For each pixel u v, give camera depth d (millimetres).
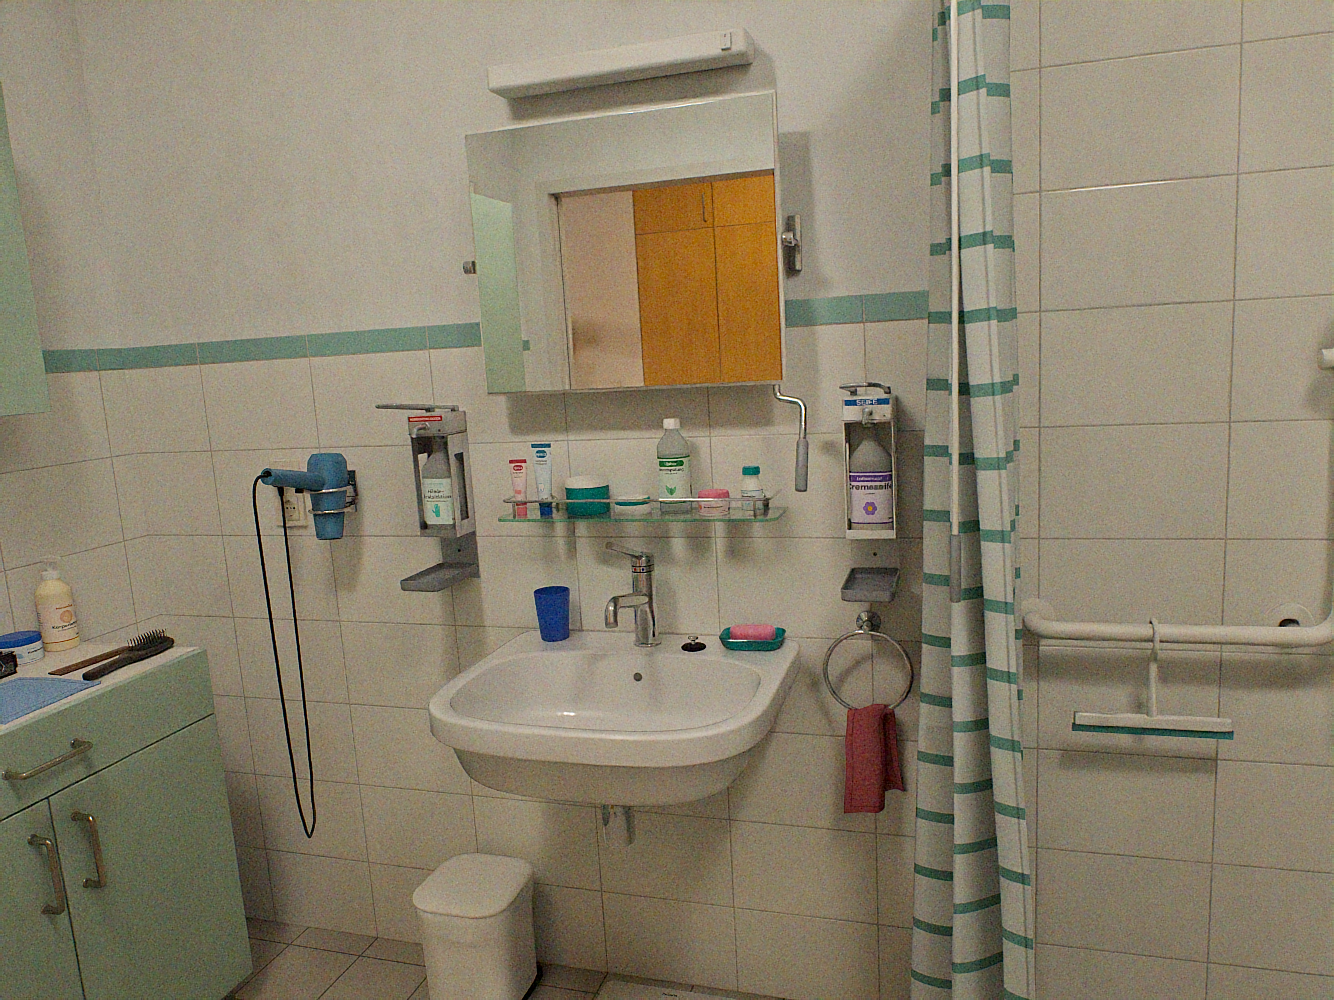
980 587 1396
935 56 1361
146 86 2096
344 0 1924
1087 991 1816
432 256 1963
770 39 1698
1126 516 1653
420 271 1977
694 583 1909
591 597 1981
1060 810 1773
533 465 1968
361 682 2189
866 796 1810
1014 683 1317
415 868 2236
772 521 1840
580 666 1858
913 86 1643
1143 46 1526
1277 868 1678
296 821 2318
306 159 2010
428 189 1940
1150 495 1636
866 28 1649
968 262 1276
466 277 1949
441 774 2168
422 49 1893
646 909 2071
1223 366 1570
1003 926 1399
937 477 1453
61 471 2077
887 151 1673
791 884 1959
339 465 2009
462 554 2049
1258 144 1502
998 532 1300
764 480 1831
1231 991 1737
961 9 1237
